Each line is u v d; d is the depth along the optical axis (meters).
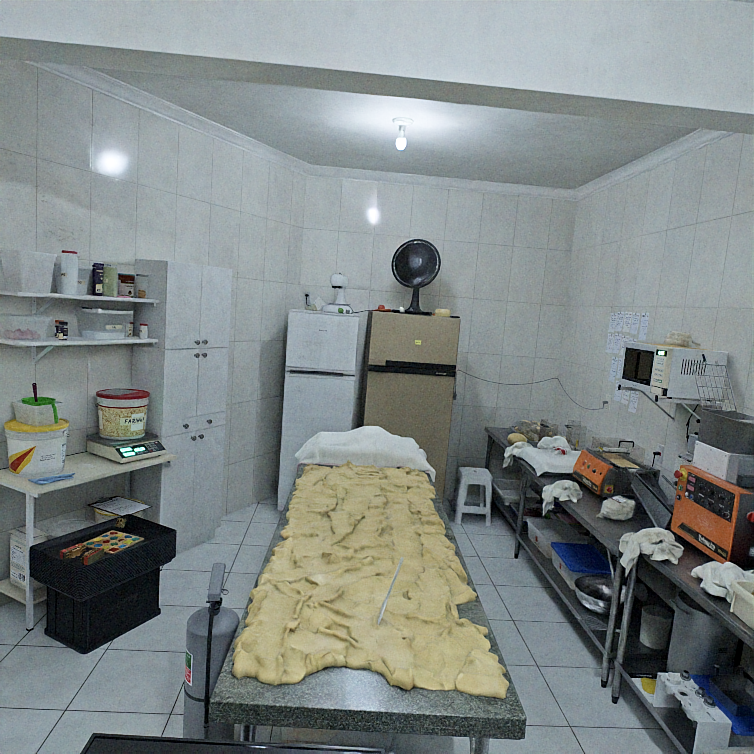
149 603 3.236
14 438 2.999
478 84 1.936
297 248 5.271
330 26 1.886
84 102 3.312
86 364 3.539
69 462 3.365
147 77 3.324
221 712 1.435
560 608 3.730
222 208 4.381
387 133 4.056
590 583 3.516
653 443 3.853
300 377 4.800
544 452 4.256
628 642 3.021
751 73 1.978
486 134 3.902
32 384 3.230
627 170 4.399
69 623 2.935
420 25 1.900
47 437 3.051
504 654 3.175
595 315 4.871
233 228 4.512
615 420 4.397
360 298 5.424
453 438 5.649
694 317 3.500
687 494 2.659
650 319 3.998
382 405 4.826
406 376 4.805
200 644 2.132
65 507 3.536
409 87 2.009
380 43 1.901
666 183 3.911
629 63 1.952
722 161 3.332
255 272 4.806
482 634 1.804
